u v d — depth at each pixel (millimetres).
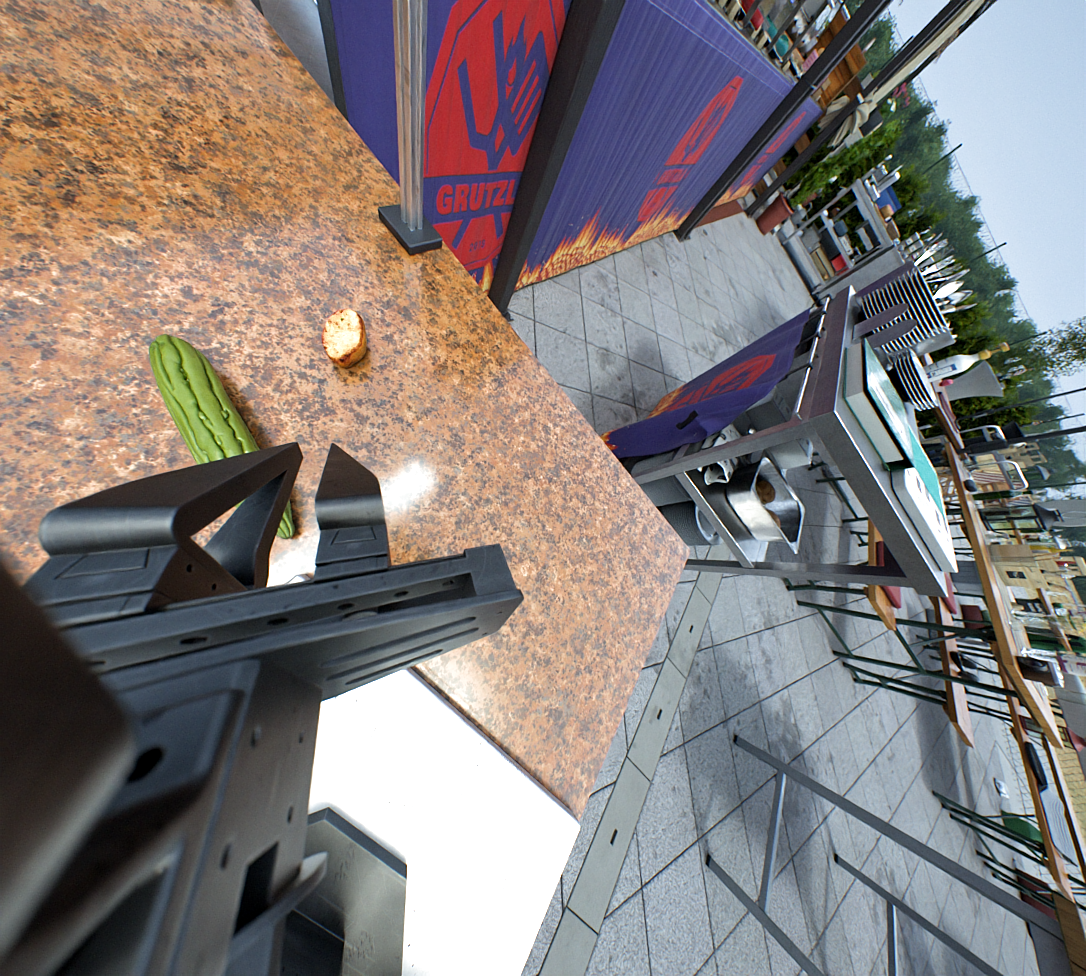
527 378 356
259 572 93
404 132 245
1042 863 1988
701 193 2156
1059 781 2461
